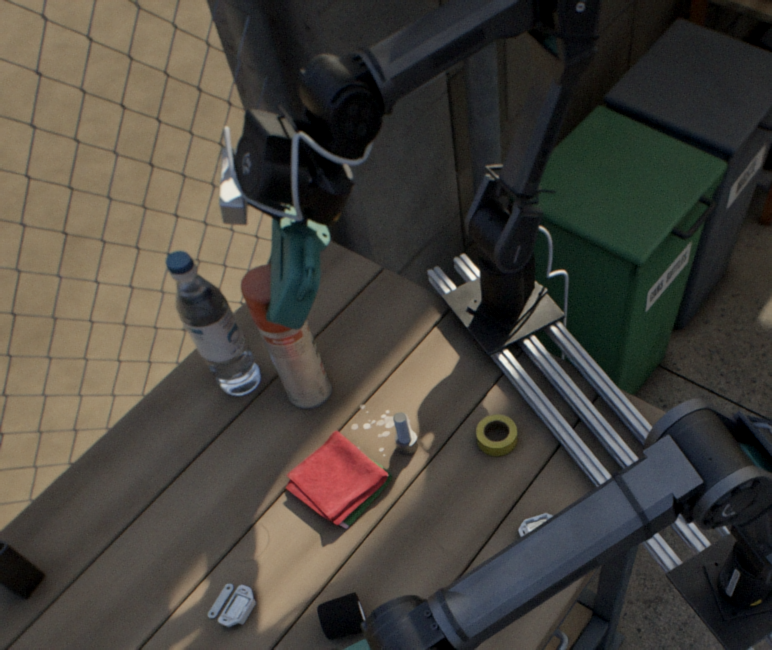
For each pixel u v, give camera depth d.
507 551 0.585
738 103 1.768
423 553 1.002
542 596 0.585
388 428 1.084
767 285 2.354
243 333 1.153
